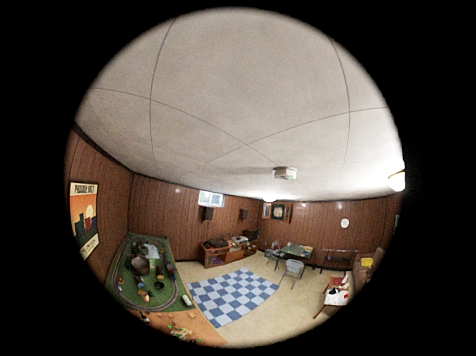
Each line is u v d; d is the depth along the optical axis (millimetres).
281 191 1233
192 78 114
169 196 2113
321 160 309
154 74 85
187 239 2224
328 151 242
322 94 94
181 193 2310
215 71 104
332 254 1477
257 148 335
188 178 1203
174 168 781
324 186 681
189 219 2353
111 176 675
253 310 717
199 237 2440
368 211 997
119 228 892
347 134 142
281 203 3422
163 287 514
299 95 118
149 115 192
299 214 2794
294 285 1225
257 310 708
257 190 1406
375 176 223
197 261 2217
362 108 57
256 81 116
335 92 75
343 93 65
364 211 1115
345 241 1327
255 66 90
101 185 465
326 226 1984
